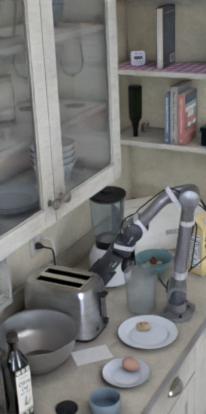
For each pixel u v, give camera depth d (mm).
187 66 2641
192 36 2696
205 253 2507
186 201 2074
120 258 2208
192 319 2251
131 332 2183
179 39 2727
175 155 2932
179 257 2174
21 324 2118
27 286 2162
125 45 2823
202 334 2326
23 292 2339
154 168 3008
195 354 2284
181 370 2163
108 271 2243
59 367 2026
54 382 1957
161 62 2605
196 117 2818
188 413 2311
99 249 2458
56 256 2551
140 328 2188
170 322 2210
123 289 2467
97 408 1778
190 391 2294
